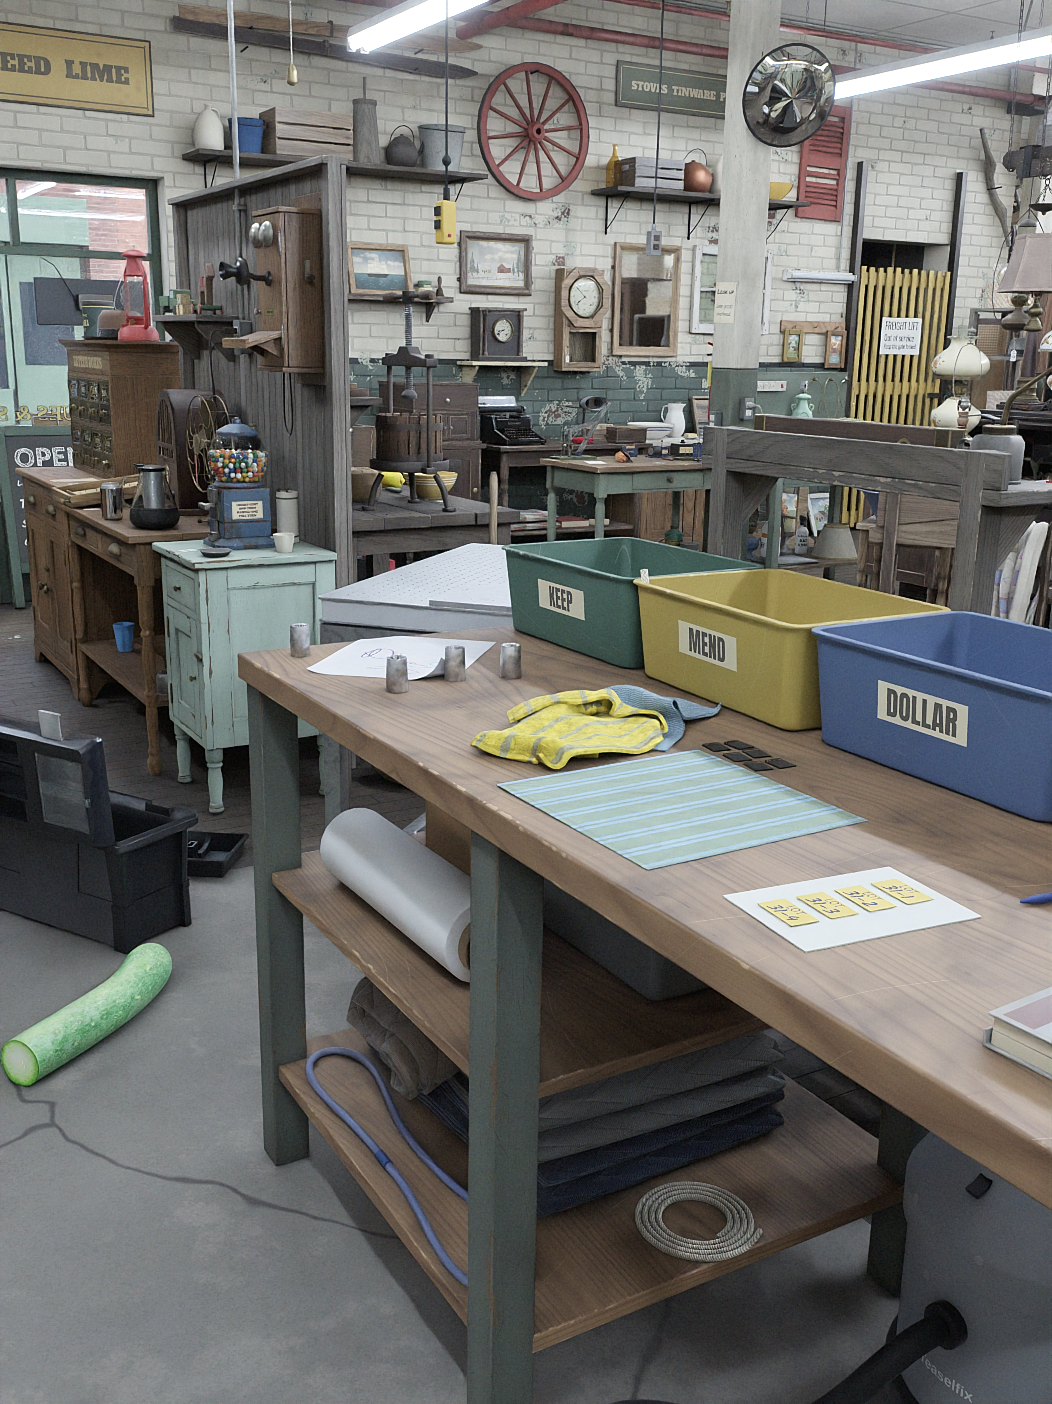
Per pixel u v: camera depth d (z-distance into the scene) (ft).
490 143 26.349
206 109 23.042
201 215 15.205
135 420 16.288
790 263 30.691
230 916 10.445
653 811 4.510
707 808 4.554
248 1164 7.310
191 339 15.760
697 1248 5.723
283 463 13.892
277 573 12.389
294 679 6.213
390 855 6.175
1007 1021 2.972
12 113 22.043
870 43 25.910
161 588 16.806
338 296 12.071
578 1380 5.829
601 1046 5.215
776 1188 6.175
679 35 27.905
